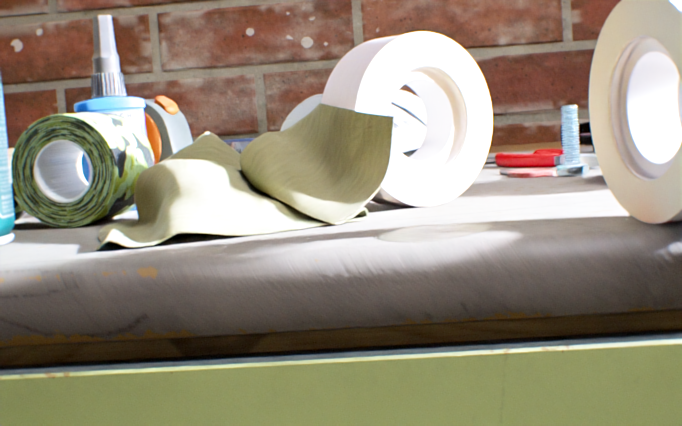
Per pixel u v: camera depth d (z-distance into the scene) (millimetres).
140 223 464
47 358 375
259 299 354
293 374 350
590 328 361
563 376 344
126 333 359
